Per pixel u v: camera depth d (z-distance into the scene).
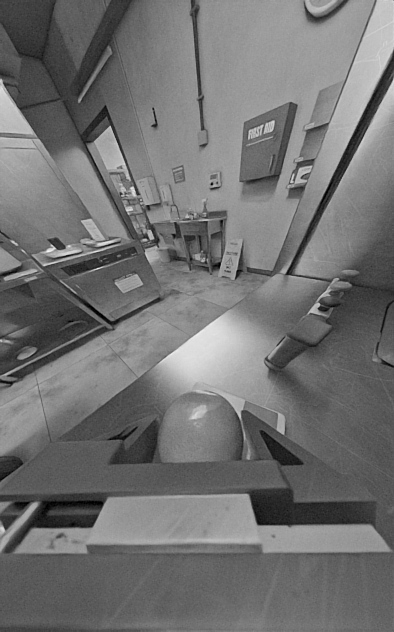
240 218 1.692
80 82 1.623
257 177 1.247
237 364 0.252
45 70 1.795
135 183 2.259
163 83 1.263
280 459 0.070
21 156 1.016
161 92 1.313
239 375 0.237
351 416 0.179
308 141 1.030
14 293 0.865
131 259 1.254
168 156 1.675
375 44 0.188
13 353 1.226
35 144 1.026
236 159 1.336
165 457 0.072
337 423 0.176
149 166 1.909
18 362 1.137
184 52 1.077
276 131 1.011
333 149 0.263
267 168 1.171
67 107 2.009
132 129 1.699
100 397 0.978
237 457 0.071
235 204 1.616
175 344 1.259
